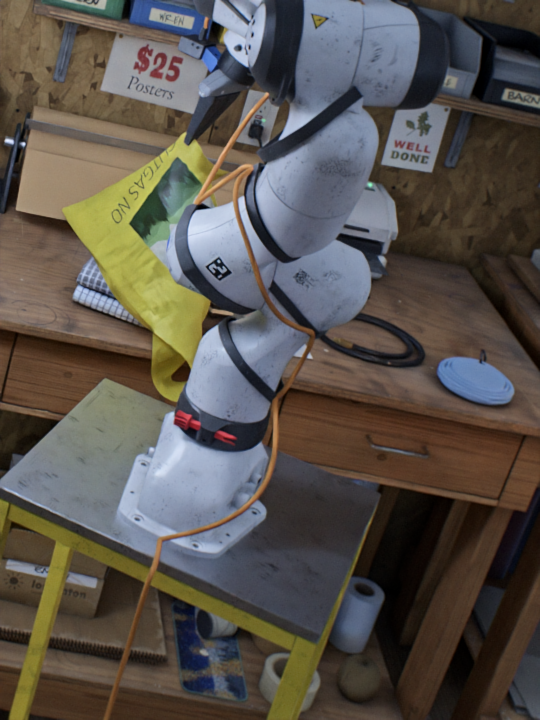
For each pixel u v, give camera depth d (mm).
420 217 2796
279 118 2711
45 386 2176
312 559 1668
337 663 2616
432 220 2799
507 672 2491
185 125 2716
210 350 1655
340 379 2175
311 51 1372
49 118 2500
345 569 1665
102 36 2644
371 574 3140
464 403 2199
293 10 1374
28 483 1680
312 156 1389
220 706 2431
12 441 2995
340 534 1737
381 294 2571
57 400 2186
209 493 1628
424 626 2500
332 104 1381
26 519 1657
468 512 2414
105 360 2159
